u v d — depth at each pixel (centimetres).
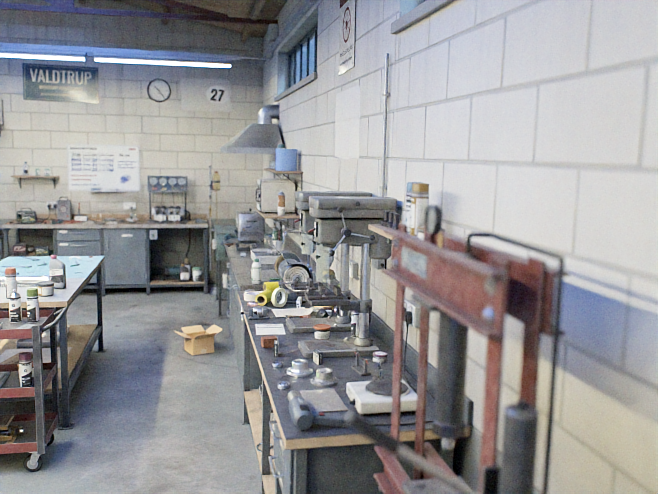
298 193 330.6
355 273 379.7
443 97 249.2
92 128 843.1
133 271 817.0
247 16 761.5
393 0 310.1
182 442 411.6
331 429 220.2
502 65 202.3
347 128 401.7
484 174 215.0
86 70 831.2
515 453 124.4
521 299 139.5
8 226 777.5
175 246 885.6
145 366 554.1
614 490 150.3
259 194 591.1
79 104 835.9
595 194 155.8
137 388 502.8
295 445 213.7
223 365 561.0
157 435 420.9
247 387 438.8
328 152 460.3
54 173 841.5
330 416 221.0
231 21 710.8
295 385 261.1
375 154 342.4
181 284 832.2
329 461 224.3
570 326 166.7
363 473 227.6
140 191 866.3
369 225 279.2
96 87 836.5
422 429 197.7
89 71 832.1
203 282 837.0
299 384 262.3
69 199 849.6
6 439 374.2
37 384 359.4
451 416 163.5
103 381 516.3
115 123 847.9
